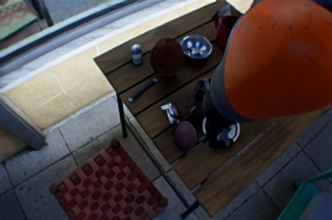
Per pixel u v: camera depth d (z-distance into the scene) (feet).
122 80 2.410
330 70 0.574
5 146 3.893
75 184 2.798
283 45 0.590
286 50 0.590
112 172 2.908
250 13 0.750
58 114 4.440
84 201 2.720
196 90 1.563
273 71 0.640
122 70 2.468
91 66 3.999
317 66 0.575
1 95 3.069
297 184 4.093
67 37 3.333
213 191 1.948
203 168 2.037
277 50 0.603
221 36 2.528
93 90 4.566
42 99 3.840
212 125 1.458
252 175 2.024
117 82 2.396
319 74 0.586
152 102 2.309
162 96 2.345
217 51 2.656
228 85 0.900
